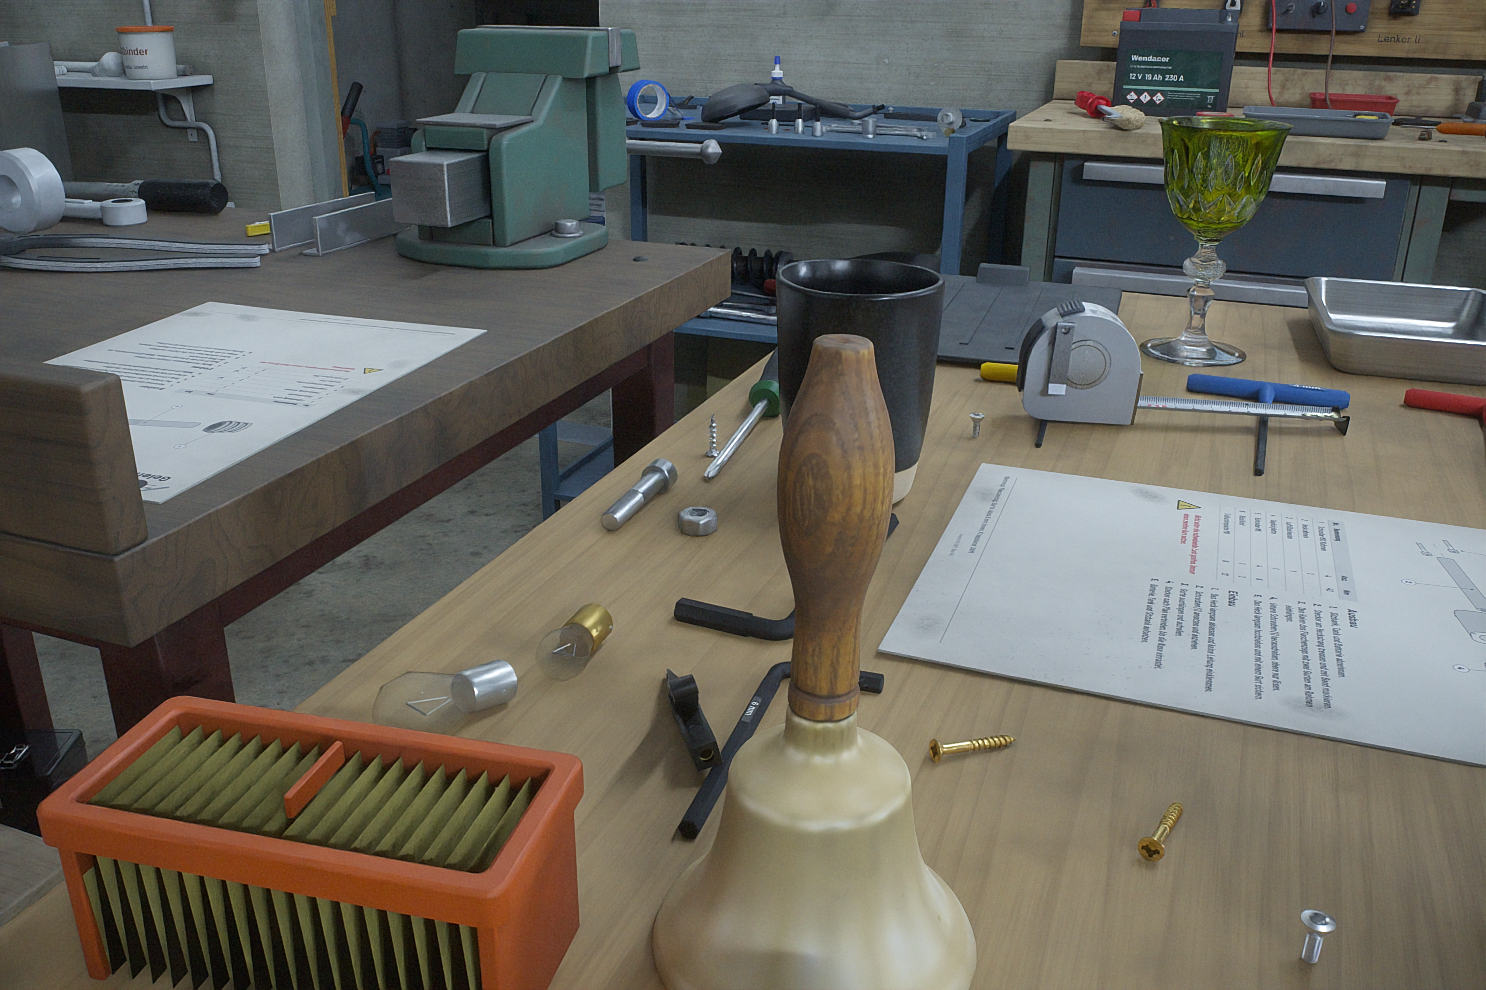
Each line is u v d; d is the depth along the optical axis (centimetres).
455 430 70.3
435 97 518.6
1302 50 217.3
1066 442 68.0
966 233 254.1
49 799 29.5
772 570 53.2
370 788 31.7
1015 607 49.9
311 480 59.4
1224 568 53.3
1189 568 53.3
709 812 37.3
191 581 53.1
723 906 30.6
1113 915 33.7
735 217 271.2
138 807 30.2
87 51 320.1
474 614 49.4
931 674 45.4
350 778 31.9
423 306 86.5
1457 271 224.0
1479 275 222.9
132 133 323.9
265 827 29.4
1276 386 74.3
